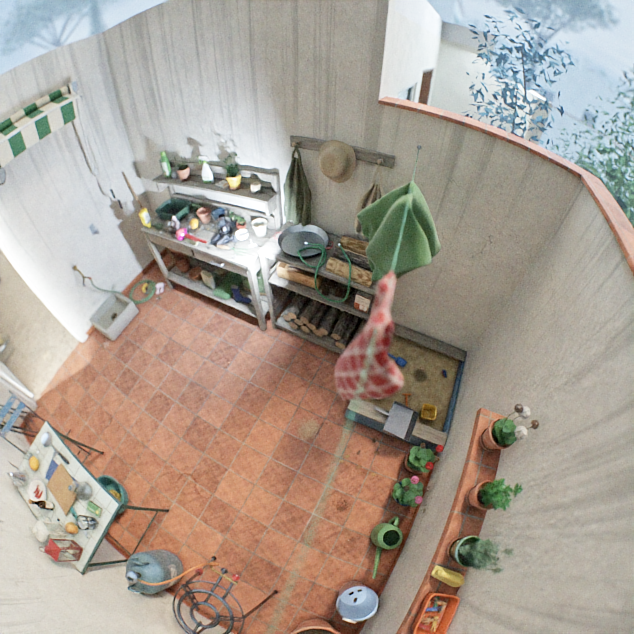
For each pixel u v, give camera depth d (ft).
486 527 2.942
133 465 6.350
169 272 9.586
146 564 3.890
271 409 7.575
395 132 4.468
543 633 0.946
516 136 3.721
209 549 5.322
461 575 2.580
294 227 6.928
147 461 6.471
